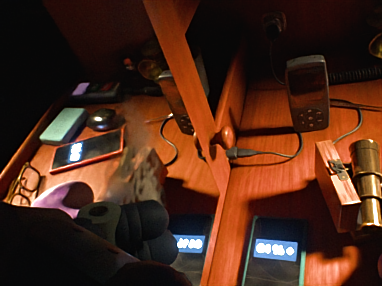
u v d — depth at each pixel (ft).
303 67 1.753
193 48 2.597
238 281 1.555
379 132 1.910
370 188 1.474
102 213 0.339
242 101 2.348
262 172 1.931
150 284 0.184
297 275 1.475
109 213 0.342
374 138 1.891
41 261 0.203
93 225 0.326
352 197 1.349
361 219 1.585
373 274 1.431
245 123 2.230
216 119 1.896
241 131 2.190
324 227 1.622
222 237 1.723
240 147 2.100
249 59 2.591
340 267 1.483
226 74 2.162
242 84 2.366
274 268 1.520
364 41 2.453
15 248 0.213
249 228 1.718
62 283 0.194
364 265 1.464
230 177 1.965
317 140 1.984
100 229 0.328
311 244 1.583
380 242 1.511
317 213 1.679
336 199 1.395
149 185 0.975
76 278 0.193
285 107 2.235
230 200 1.859
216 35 2.657
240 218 1.769
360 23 2.371
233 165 2.019
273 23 2.393
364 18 2.342
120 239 0.341
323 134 2.002
